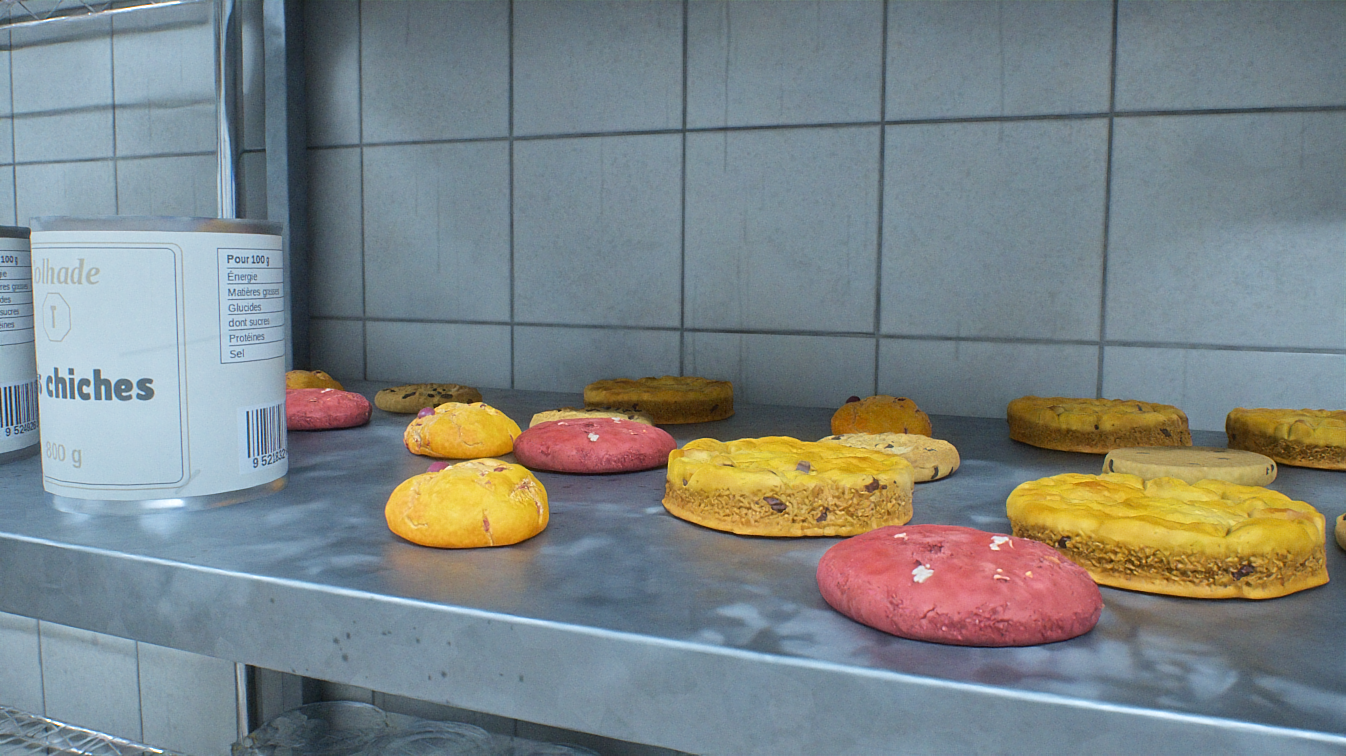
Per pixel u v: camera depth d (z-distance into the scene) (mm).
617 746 860
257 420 436
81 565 362
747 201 777
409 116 881
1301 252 644
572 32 818
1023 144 701
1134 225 680
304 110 904
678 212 798
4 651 1146
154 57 984
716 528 391
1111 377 693
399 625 311
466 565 345
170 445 409
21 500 428
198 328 411
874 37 731
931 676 254
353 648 319
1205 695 242
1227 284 662
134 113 999
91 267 397
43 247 405
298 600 325
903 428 585
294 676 936
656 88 796
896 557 295
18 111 1061
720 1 771
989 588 275
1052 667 260
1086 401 632
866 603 285
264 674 999
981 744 249
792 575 338
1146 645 275
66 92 1032
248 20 937
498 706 300
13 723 1152
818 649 272
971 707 249
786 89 758
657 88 795
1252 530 309
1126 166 678
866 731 260
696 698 277
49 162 1051
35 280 412
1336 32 626
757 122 769
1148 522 318
